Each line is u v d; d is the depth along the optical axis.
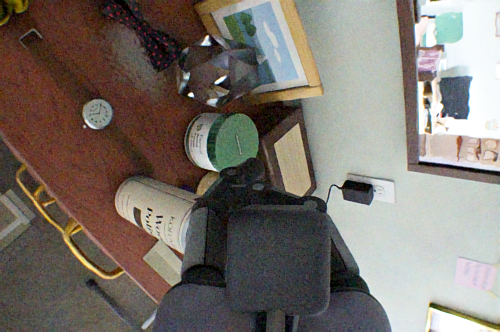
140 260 0.423
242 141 0.446
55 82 0.307
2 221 0.913
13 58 0.271
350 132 0.612
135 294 1.374
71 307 1.135
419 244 0.693
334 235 0.131
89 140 0.346
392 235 0.734
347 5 0.450
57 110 0.313
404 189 0.617
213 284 0.105
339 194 0.760
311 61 0.429
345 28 0.477
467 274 0.649
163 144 0.429
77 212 0.345
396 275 0.832
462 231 0.586
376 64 0.484
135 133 0.393
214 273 0.116
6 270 0.937
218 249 0.129
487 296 0.652
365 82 0.519
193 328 0.090
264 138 0.475
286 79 0.479
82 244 1.152
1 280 0.925
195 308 0.095
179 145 0.452
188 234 0.139
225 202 0.164
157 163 0.426
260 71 0.487
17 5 0.253
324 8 0.476
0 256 0.919
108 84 0.355
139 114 0.393
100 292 1.109
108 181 0.372
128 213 0.357
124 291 1.326
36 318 1.027
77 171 0.340
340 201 0.776
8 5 0.248
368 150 0.613
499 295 0.625
